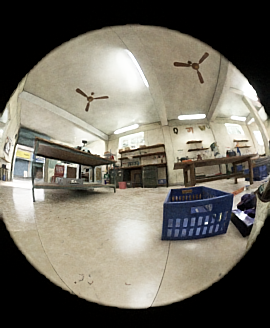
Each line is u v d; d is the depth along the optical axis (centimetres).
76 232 30.8
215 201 22.1
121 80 164.6
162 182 291.6
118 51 67.1
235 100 96.8
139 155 370.0
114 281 7.7
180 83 155.5
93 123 363.8
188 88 165.3
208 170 265.8
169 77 143.6
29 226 13.2
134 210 78.1
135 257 19.6
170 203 30.9
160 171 353.5
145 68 108.1
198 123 297.2
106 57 79.6
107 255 19.6
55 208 54.4
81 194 155.5
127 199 130.6
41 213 34.0
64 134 395.4
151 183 302.4
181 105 253.9
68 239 22.6
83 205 84.0
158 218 55.4
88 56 60.8
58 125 299.6
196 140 284.2
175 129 345.2
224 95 101.0
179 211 28.9
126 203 106.0
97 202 105.2
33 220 20.3
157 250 22.5
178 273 8.5
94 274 8.9
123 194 181.2
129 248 25.2
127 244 28.1
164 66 108.9
